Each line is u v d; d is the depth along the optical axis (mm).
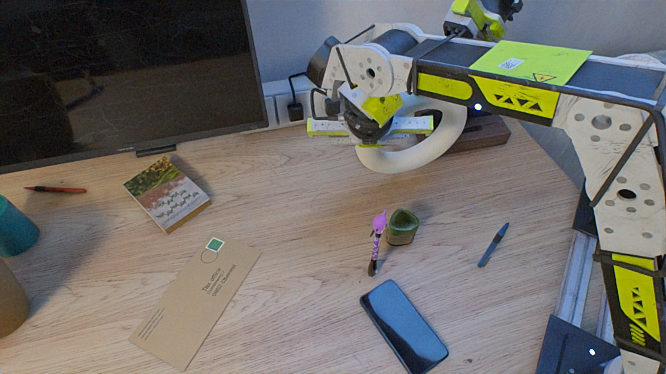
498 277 644
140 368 555
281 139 881
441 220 723
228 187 785
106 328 595
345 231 709
